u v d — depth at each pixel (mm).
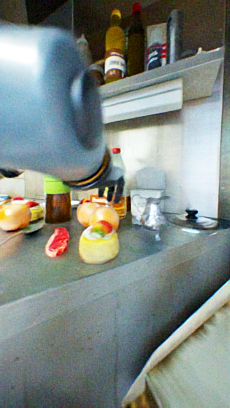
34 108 54
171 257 297
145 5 611
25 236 346
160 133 606
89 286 208
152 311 279
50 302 182
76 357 205
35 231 362
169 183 598
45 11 677
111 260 248
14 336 166
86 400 216
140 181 620
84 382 213
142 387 204
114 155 705
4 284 189
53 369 189
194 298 351
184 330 250
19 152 66
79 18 763
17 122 56
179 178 580
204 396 185
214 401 181
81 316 206
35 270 219
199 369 211
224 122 504
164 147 601
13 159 71
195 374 205
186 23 548
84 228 407
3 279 199
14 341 166
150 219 343
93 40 731
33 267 226
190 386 193
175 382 197
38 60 50
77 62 71
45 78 51
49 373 187
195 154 552
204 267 368
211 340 249
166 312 300
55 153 66
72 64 66
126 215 559
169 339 230
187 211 456
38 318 176
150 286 273
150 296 274
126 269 240
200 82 450
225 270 428
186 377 202
